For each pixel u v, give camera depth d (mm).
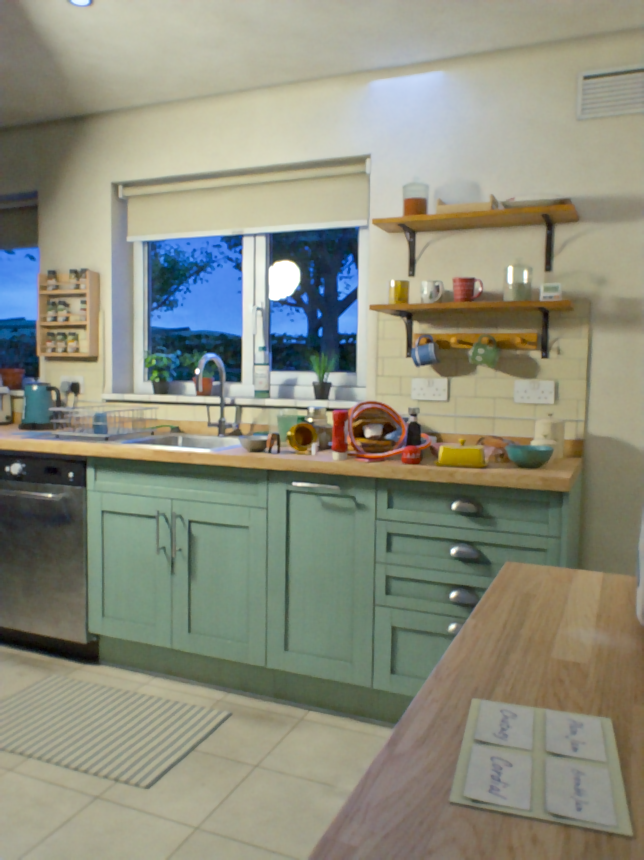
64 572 2915
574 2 2330
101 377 3509
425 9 2390
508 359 2742
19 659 2996
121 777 2139
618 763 565
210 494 2632
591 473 2659
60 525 2908
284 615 2542
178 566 2707
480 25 2495
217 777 2155
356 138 2934
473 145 2752
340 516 2442
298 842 1865
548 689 698
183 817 1961
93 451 2784
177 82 3034
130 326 3610
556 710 655
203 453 2588
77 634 2909
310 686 2592
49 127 3550
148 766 2200
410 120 2842
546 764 558
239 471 2578
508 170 2708
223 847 1841
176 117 3261
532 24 2482
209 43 2664
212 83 3039
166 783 2120
